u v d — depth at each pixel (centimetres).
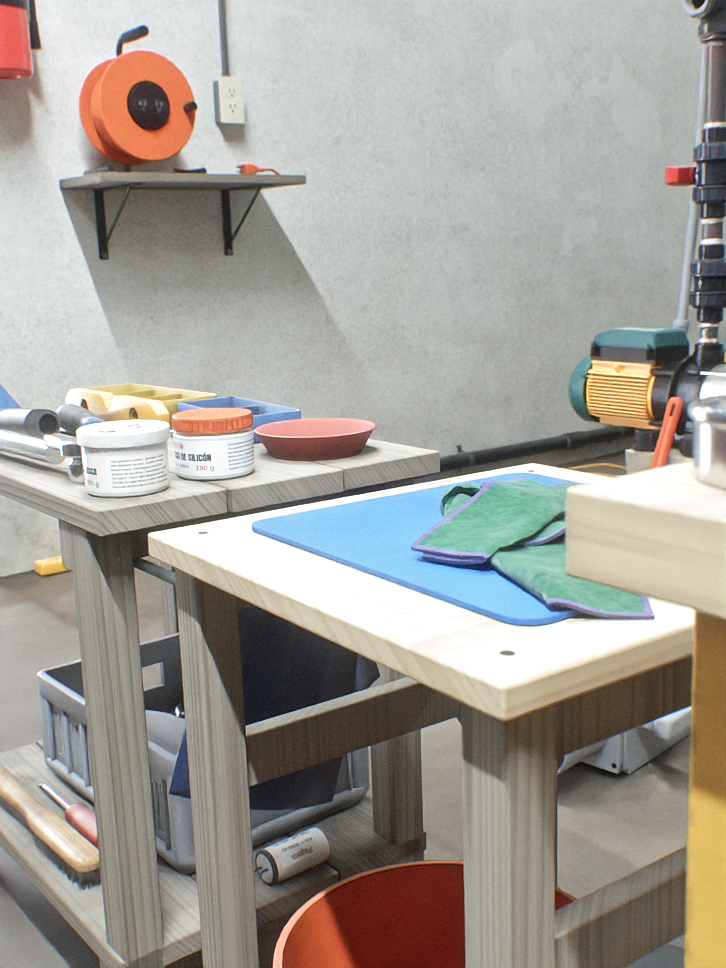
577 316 385.9
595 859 139.7
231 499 95.3
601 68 375.7
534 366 376.8
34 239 268.3
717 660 42.4
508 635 56.5
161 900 109.2
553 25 359.8
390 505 84.6
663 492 41.9
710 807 43.7
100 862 100.9
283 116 304.7
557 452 389.6
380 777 118.2
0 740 181.0
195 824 84.3
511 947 54.8
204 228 295.1
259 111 300.0
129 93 258.5
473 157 347.5
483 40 343.2
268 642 90.9
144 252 285.9
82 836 115.0
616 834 145.4
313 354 321.8
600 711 57.3
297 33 303.6
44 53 263.4
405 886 88.0
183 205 290.6
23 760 141.1
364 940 87.3
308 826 122.3
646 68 389.0
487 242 356.0
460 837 146.1
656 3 387.3
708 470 42.5
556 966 58.3
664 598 40.3
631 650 54.7
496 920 55.1
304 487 99.4
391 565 68.4
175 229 290.2
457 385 357.0
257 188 295.4
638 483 43.6
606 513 41.9
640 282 403.2
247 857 84.2
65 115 268.6
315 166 313.1
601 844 143.1
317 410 325.5
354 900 86.3
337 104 314.6
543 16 356.6
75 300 276.7
